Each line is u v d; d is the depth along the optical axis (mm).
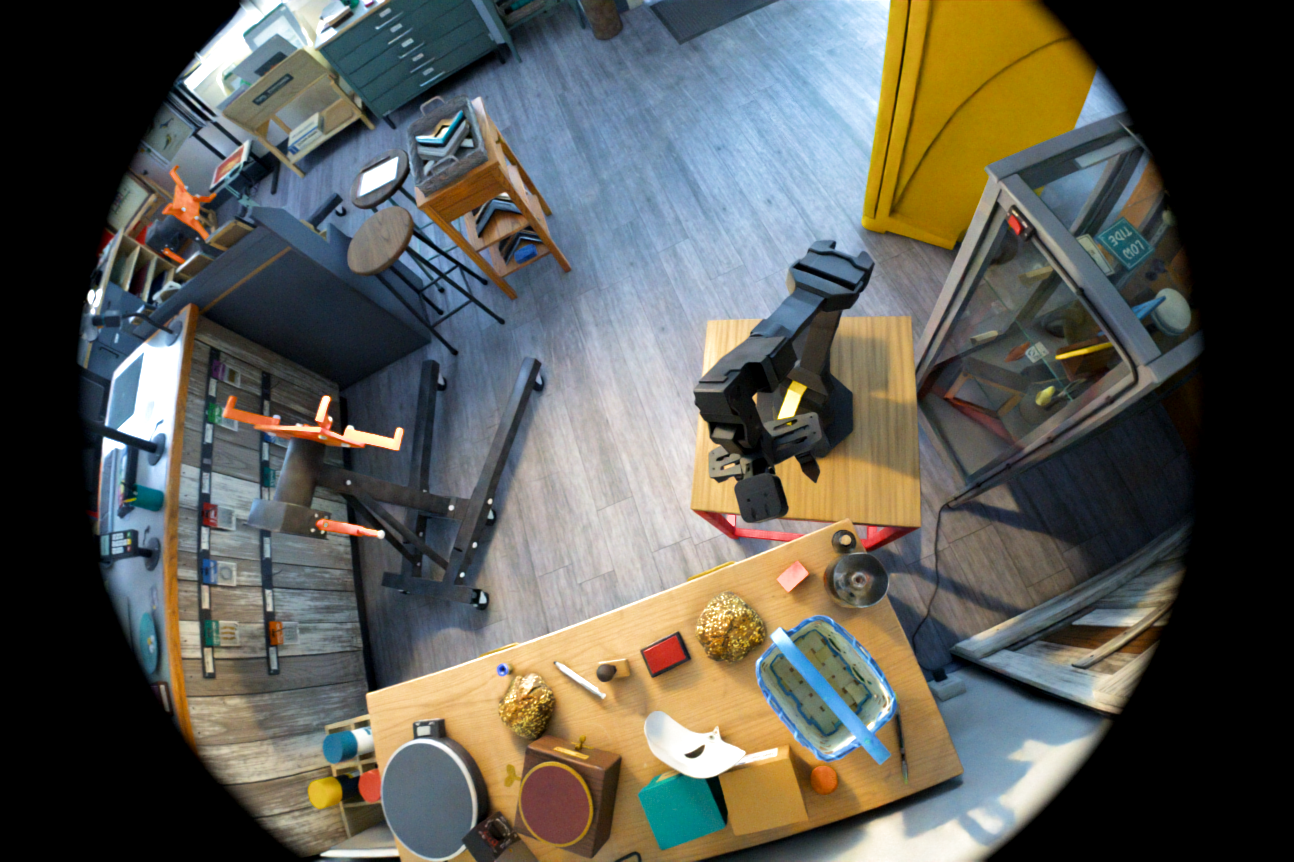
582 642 925
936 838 559
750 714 802
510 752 889
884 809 718
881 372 1058
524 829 751
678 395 1984
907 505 955
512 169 2214
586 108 2767
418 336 2416
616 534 1864
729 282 2093
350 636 1866
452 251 2672
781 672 803
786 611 842
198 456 1556
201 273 1674
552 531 1944
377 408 2444
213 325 1820
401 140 3253
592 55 2945
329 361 2340
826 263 703
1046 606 1236
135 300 2836
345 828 1305
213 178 3437
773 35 2553
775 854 711
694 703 833
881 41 2324
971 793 636
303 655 1642
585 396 2110
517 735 897
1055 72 1056
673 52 2731
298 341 2153
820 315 817
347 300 2059
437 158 1789
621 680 881
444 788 848
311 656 1661
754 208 2185
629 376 2080
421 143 1864
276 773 1308
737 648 819
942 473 1604
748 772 701
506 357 2307
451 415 2287
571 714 884
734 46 2605
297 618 1677
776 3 2648
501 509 2043
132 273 3131
